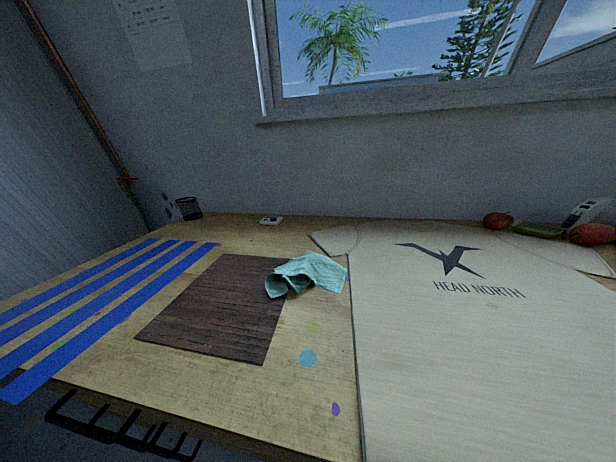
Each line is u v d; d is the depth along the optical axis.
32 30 0.590
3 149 0.529
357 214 0.736
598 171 0.516
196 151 0.716
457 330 0.270
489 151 0.538
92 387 0.227
